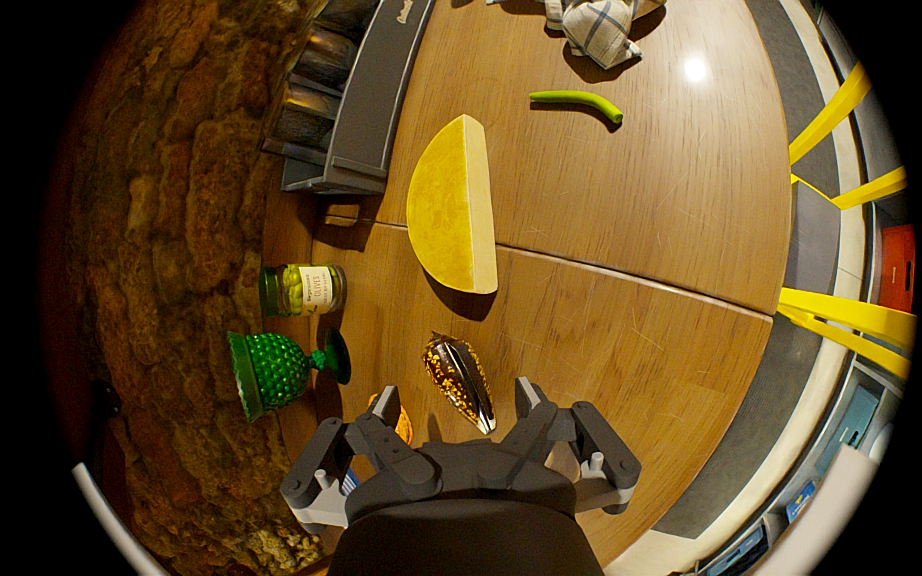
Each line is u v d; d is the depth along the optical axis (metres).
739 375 0.101
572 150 0.159
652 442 0.133
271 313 0.252
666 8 0.093
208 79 0.183
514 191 0.186
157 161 0.171
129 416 0.139
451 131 0.183
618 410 0.148
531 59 0.167
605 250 0.152
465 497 0.070
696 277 0.120
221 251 0.294
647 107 0.125
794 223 0.356
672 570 0.590
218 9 0.119
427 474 0.073
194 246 0.253
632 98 0.130
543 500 0.066
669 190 0.126
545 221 0.174
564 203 0.166
